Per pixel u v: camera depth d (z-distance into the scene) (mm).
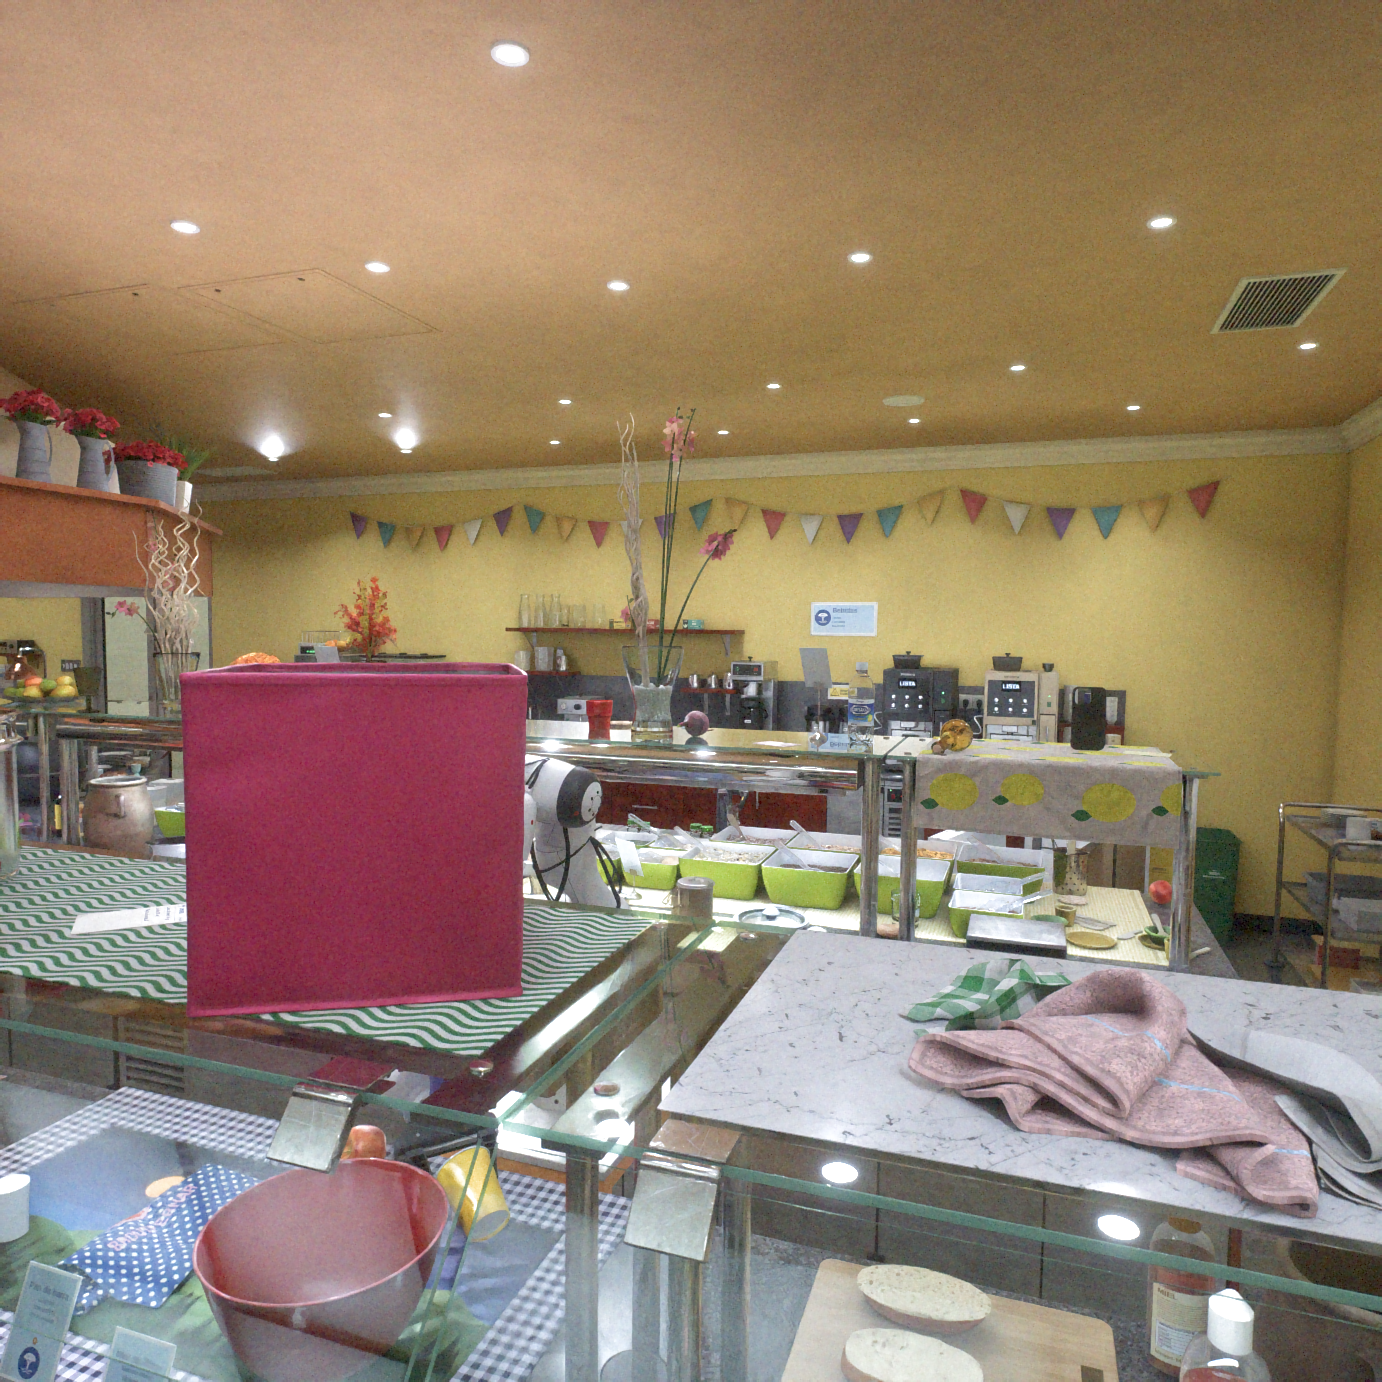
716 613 6679
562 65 2006
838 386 4595
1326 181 2477
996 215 2700
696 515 6652
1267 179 2470
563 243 2930
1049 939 2347
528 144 2334
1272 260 3000
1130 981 696
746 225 2786
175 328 3804
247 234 2890
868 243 2904
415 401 4997
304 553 7802
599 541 6905
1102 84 2053
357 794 796
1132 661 5828
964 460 6050
